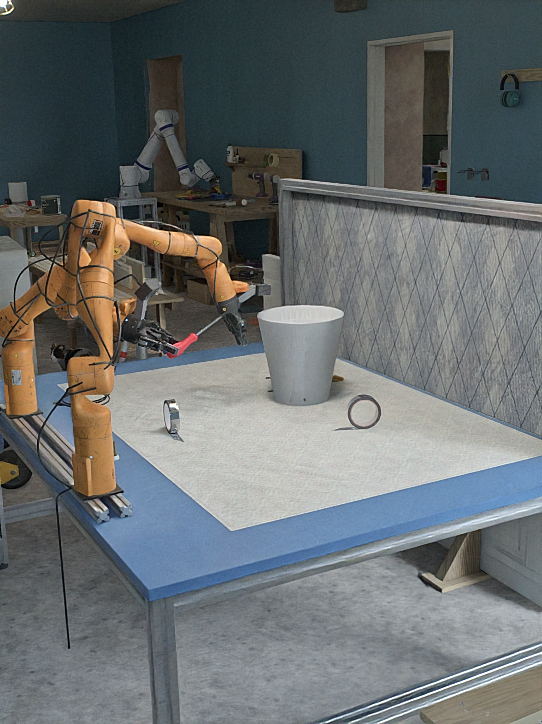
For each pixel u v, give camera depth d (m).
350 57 7.121
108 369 2.249
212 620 3.168
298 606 3.243
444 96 12.815
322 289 3.708
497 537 3.319
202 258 2.899
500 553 3.310
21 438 2.836
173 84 11.120
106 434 2.290
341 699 2.728
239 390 3.260
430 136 13.198
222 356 3.720
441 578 3.358
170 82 11.098
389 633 3.063
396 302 3.280
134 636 3.083
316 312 3.207
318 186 3.550
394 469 2.516
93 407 2.284
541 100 5.441
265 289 3.027
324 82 7.495
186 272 8.922
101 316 2.293
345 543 2.129
